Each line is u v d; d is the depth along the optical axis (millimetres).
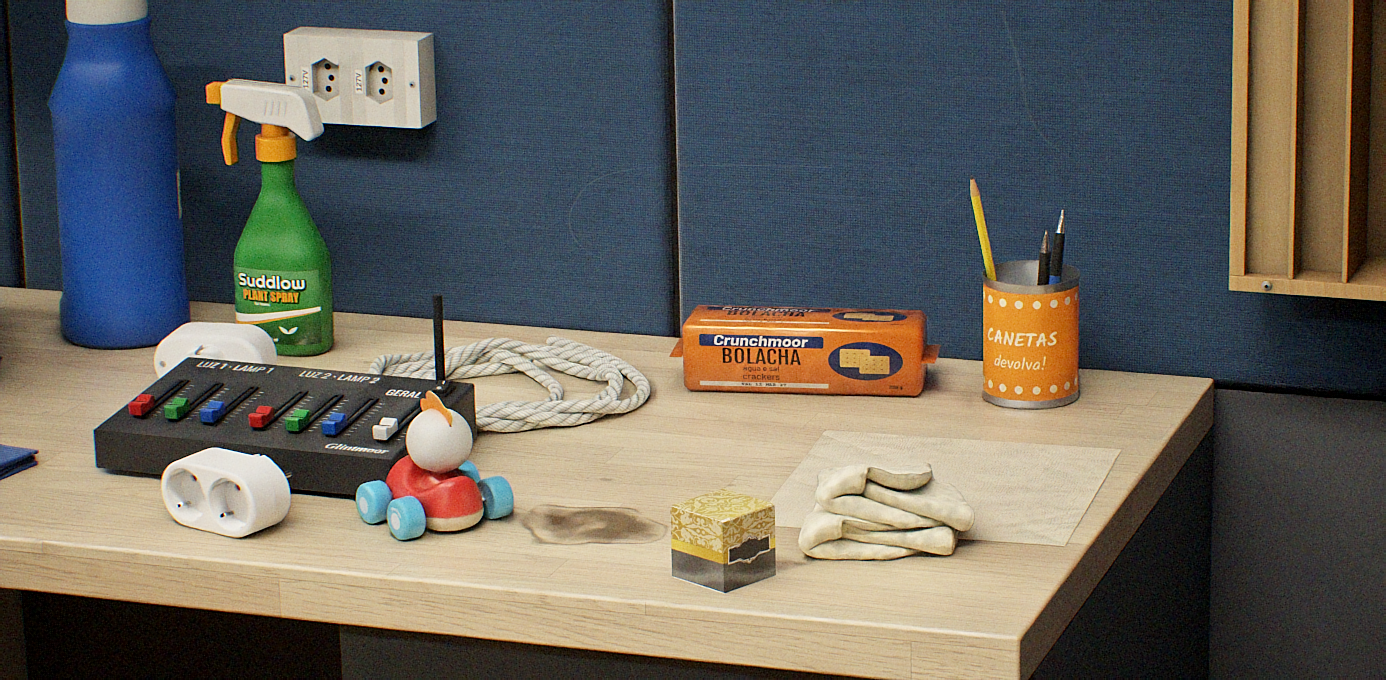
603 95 3202
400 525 2736
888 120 3130
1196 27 3030
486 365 3131
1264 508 3121
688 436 2971
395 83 3220
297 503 2827
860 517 2678
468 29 3223
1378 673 3130
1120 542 2811
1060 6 3059
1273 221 2962
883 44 3114
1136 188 3081
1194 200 3069
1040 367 3015
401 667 2735
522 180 3246
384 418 2849
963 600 2607
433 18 3230
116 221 3194
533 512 2800
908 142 3130
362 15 3250
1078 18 3057
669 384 3105
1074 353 3033
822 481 2779
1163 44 3042
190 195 3348
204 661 3474
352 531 2764
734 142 3177
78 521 2793
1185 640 3069
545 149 3231
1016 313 3005
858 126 3140
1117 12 3046
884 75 3121
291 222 3171
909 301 3168
